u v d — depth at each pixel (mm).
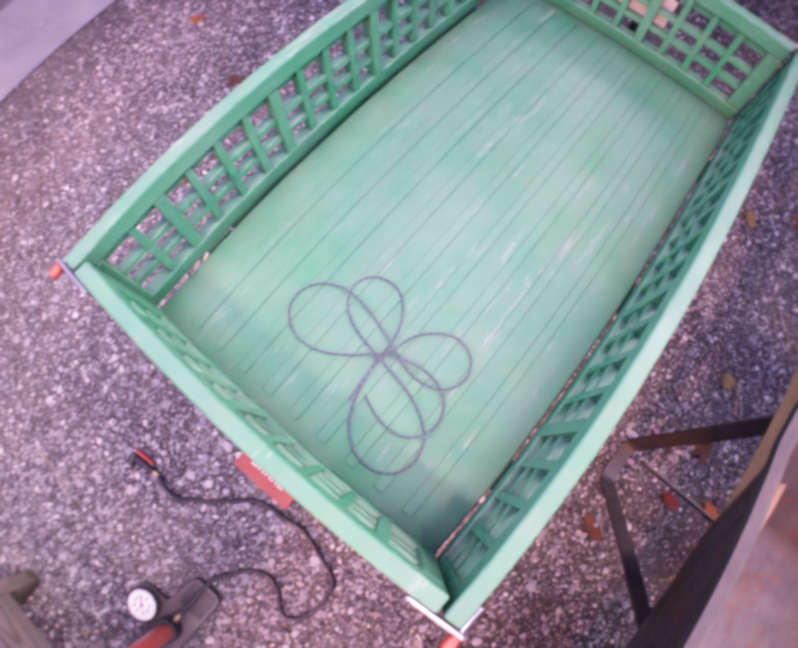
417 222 714
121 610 872
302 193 730
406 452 630
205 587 871
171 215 582
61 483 936
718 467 955
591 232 710
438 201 722
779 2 1368
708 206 594
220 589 889
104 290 481
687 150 753
